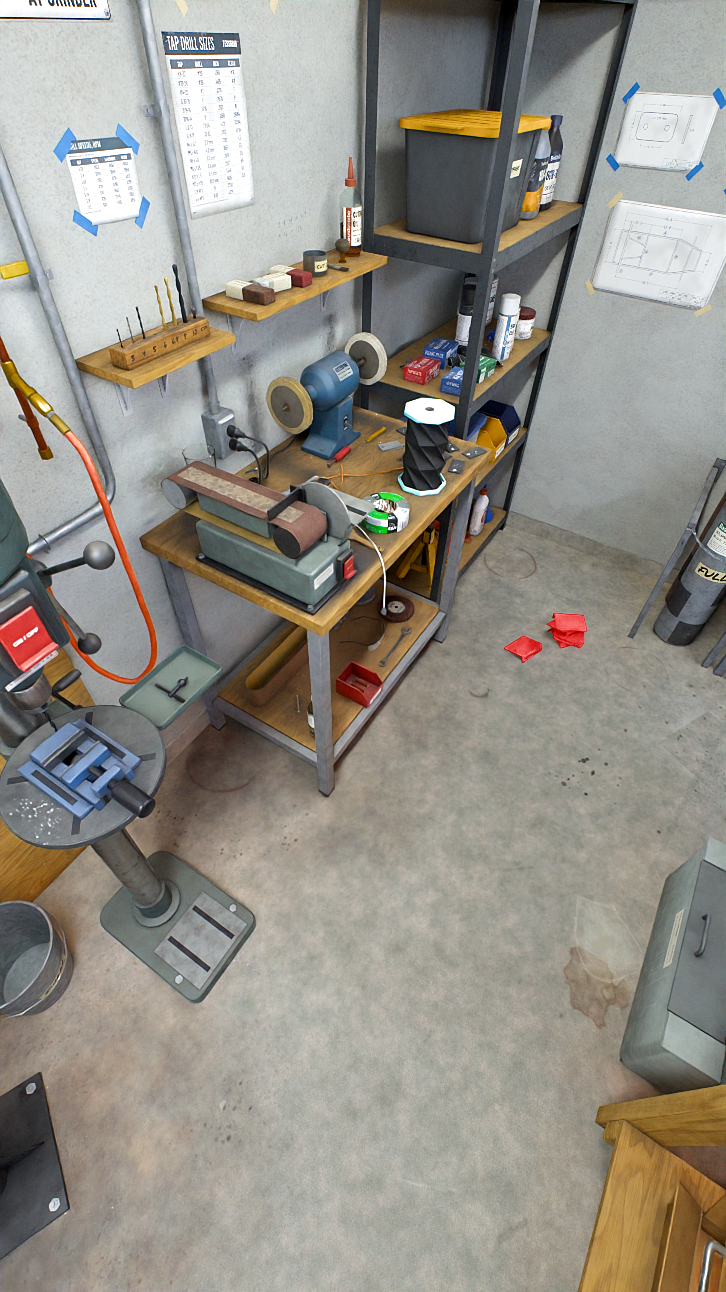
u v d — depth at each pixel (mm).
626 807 1984
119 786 846
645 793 2022
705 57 1682
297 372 1761
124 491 1390
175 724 1994
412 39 1585
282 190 1418
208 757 2080
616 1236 1140
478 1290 1221
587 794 2014
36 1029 1515
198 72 1118
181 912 1674
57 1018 1532
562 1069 1482
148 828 1894
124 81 1016
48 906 1723
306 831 1899
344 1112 1414
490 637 2518
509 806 1977
